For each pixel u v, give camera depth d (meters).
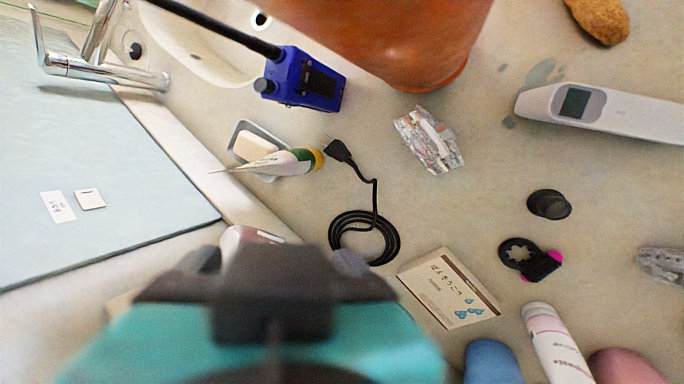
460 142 0.246
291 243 0.086
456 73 0.224
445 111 0.247
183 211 0.284
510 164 0.229
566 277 0.222
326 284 0.058
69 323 0.149
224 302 0.051
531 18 0.197
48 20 0.503
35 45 0.265
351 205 0.315
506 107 0.222
